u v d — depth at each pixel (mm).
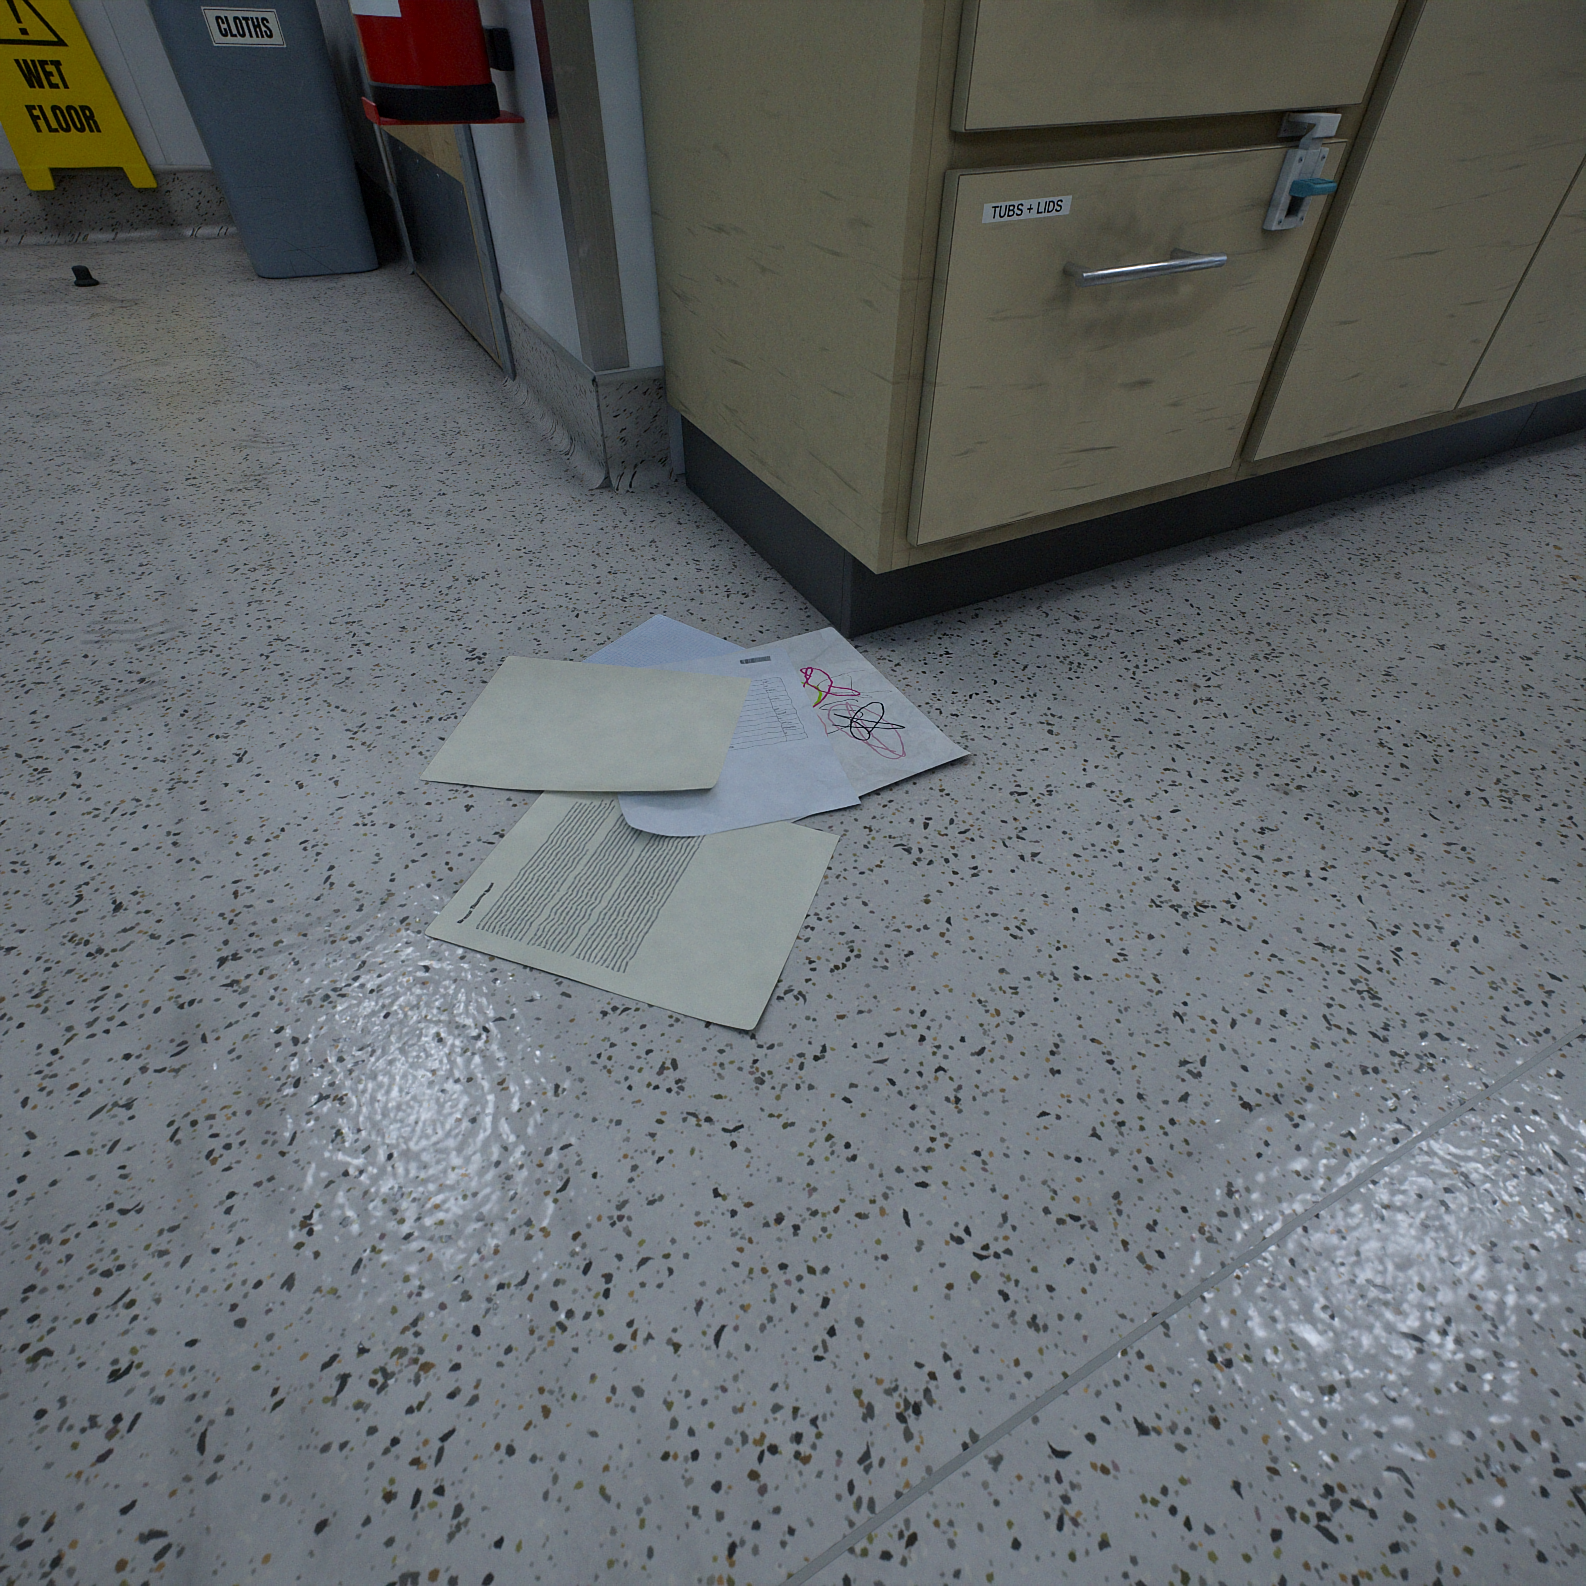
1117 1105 597
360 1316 497
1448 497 1346
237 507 1262
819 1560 423
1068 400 879
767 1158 565
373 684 948
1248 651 1022
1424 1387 481
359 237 2255
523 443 1465
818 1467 449
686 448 1300
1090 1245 530
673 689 946
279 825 785
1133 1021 646
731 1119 585
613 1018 641
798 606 1085
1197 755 878
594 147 1082
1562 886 754
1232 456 1049
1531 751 890
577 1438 457
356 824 788
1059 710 932
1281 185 839
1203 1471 452
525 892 728
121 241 2471
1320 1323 502
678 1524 432
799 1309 501
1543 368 1251
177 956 678
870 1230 534
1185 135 789
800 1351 486
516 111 1188
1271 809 820
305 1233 529
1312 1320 503
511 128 1231
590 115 1062
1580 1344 499
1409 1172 568
